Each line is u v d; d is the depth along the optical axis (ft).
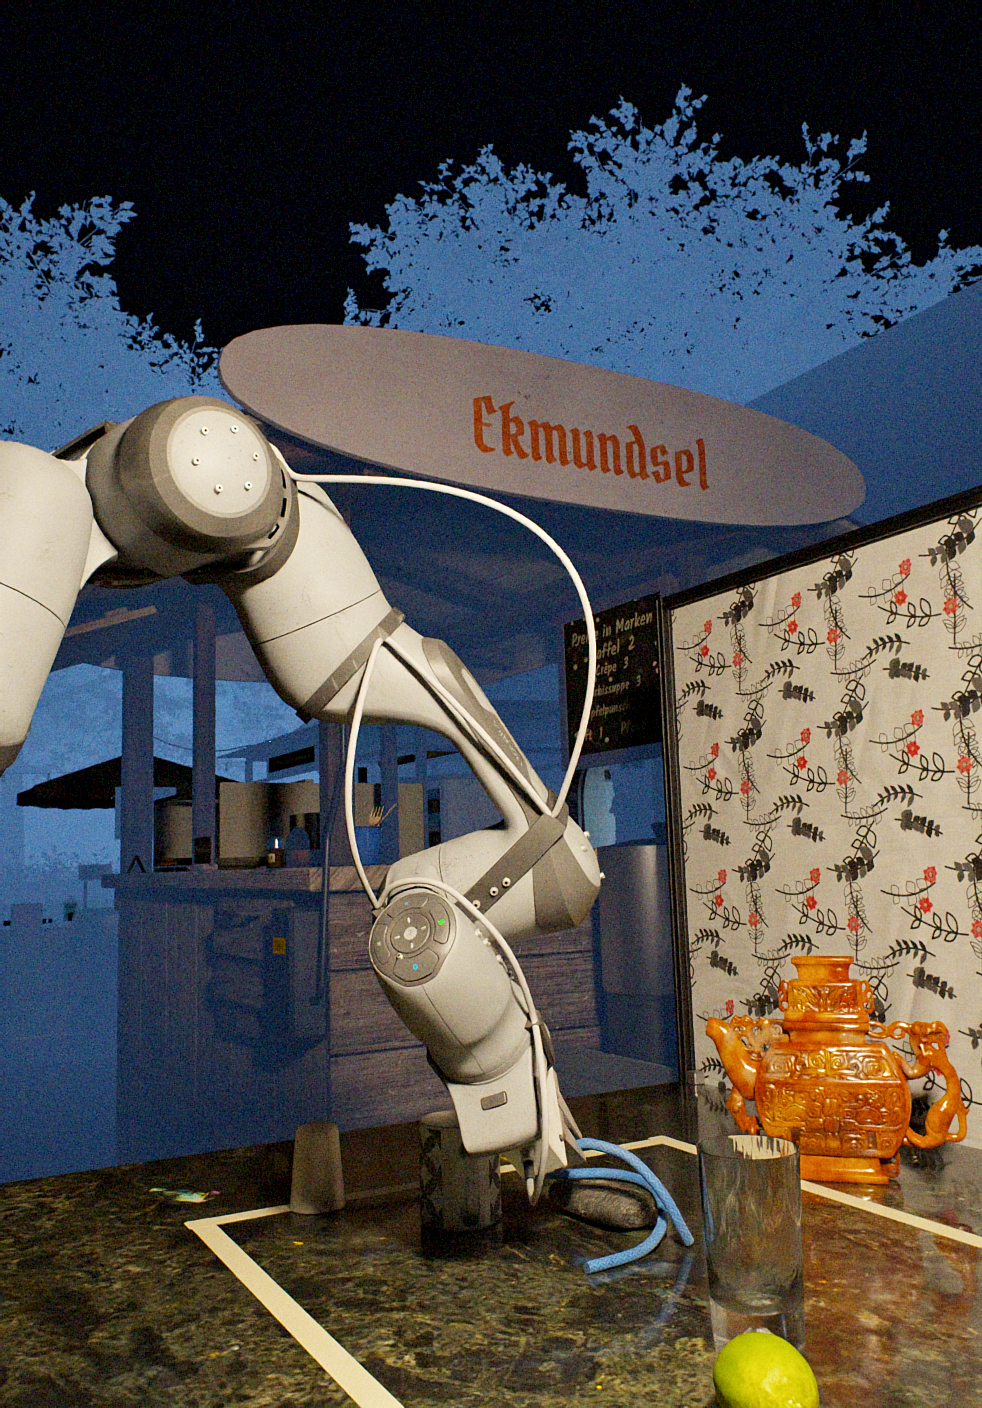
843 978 4.012
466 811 18.761
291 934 6.925
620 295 98.271
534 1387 2.450
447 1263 3.226
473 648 13.239
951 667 4.464
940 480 20.095
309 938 6.963
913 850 4.591
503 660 13.420
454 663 2.886
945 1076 3.887
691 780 5.834
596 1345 2.651
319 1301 2.973
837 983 4.001
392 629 2.811
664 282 90.718
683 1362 2.548
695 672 5.839
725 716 5.623
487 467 7.120
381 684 2.803
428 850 3.067
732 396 80.269
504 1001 2.804
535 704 19.328
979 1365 2.488
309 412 6.560
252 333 6.449
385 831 13.702
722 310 83.586
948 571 4.493
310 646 2.758
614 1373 2.504
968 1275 3.013
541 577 11.028
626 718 9.473
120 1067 11.864
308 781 15.544
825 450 8.668
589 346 91.319
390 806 13.735
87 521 2.458
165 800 17.552
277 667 2.808
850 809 4.891
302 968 6.917
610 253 87.333
